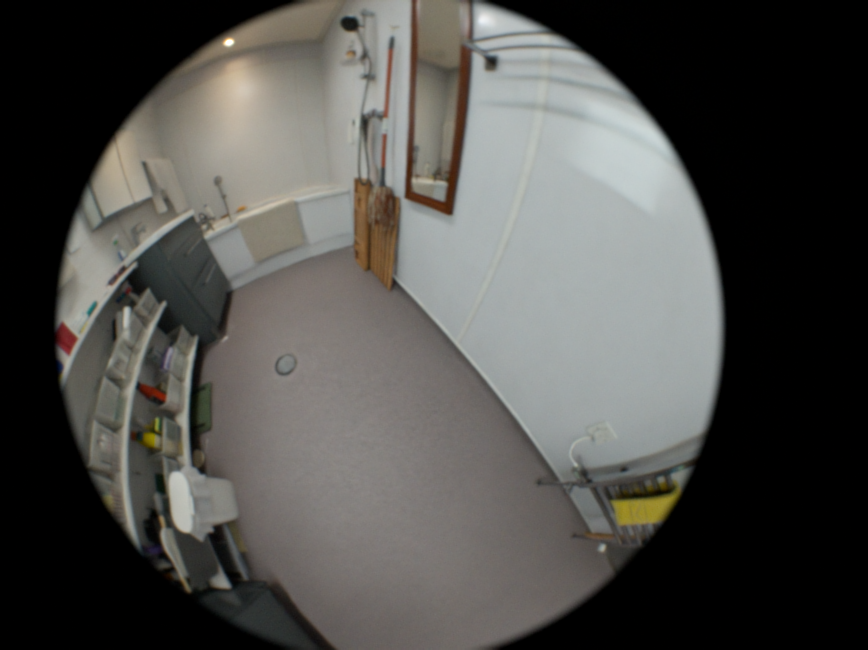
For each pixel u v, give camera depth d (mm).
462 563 289
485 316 639
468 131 321
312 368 858
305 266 1451
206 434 550
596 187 148
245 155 911
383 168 651
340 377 833
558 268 325
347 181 1222
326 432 665
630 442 154
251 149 902
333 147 1148
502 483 499
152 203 409
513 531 342
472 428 672
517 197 334
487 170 362
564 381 389
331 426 683
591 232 209
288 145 1075
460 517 432
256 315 1083
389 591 219
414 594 204
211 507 251
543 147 196
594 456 270
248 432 614
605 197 141
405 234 888
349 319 1063
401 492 517
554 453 443
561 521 293
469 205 486
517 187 318
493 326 618
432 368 866
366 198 952
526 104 145
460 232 577
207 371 780
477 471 550
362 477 554
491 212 431
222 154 757
